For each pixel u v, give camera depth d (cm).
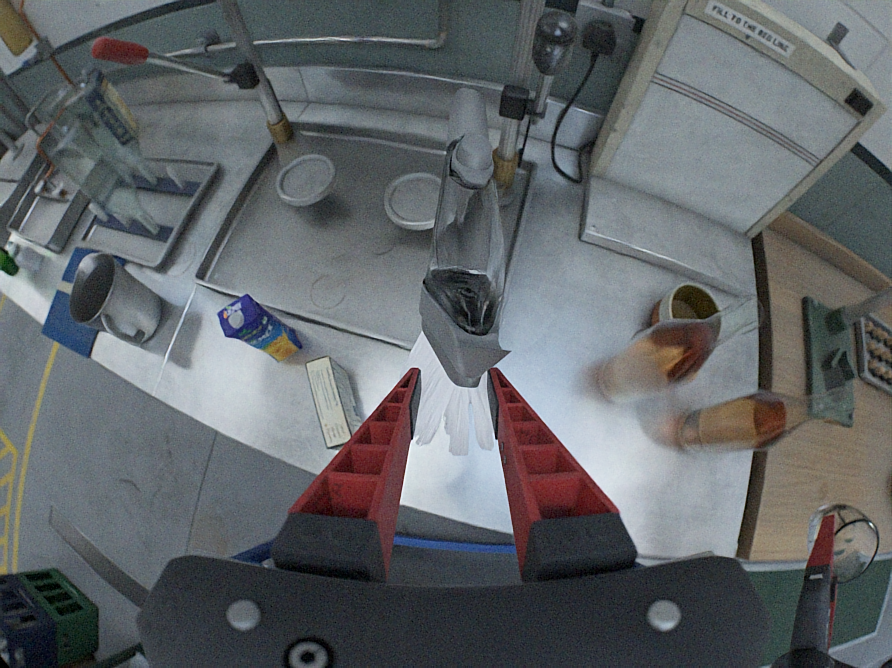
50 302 55.7
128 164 65.5
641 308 56.5
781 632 96.8
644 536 45.2
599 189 60.3
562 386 52.4
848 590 97.6
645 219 58.6
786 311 57.0
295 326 54.7
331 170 54.4
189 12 50.8
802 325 56.1
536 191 63.3
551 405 51.5
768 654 93.4
